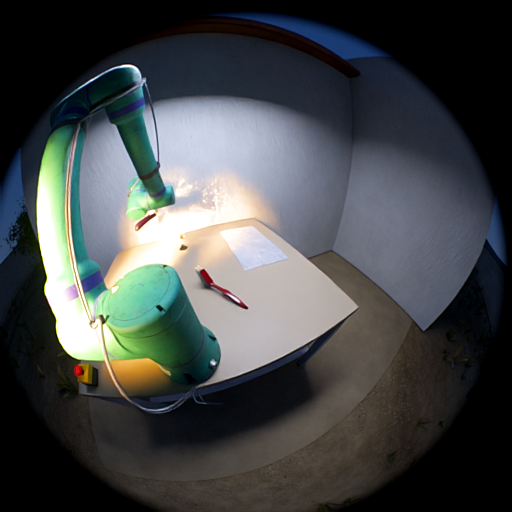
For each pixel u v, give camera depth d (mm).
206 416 692
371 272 1672
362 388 721
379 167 1038
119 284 212
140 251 865
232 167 1003
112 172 613
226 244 869
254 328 456
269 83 556
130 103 121
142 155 311
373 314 1272
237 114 722
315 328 440
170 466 277
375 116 638
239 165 1013
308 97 699
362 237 1679
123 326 150
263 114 772
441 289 666
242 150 939
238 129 812
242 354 388
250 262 723
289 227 1619
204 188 1023
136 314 167
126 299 186
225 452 466
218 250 820
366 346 1012
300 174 1259
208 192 1056
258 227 1051
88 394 178
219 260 746
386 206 1186
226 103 631
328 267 1947
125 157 603
